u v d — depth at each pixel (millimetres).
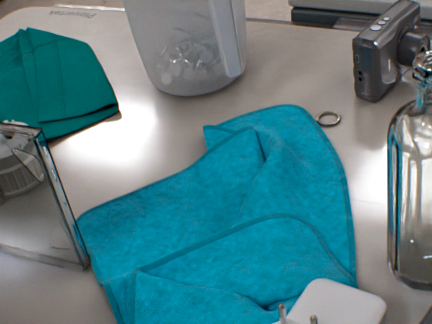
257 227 506
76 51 764
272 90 675
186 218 550
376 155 579
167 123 659
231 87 690
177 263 500
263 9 2557
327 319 417
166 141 637
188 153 618
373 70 614
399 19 628
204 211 554
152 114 674
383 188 547
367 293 429
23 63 755
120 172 612
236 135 596
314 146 596
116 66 756
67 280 520
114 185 599
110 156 632
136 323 459
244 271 479
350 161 578
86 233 553
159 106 683
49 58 757
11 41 832
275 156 551
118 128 664
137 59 761
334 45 724
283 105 649
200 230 537
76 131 671
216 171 577
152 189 584
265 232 502
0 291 520
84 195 595
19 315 499
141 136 649
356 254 498
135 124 665
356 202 540
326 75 682
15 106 705
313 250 494
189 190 576
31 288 519
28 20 886
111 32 821
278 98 663
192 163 607
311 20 815
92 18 858
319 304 427
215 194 562
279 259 480
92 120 677
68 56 758
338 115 625
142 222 554
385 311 418
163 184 587
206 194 567
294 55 719
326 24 809
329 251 498
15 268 538
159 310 461
